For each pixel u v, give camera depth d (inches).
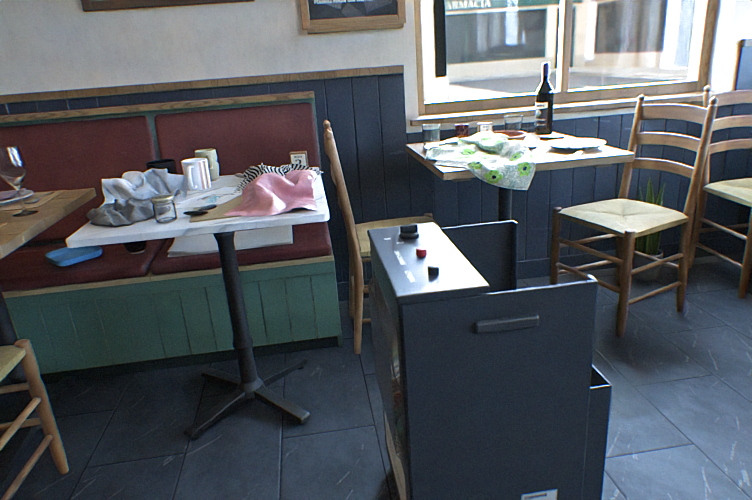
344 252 102.36
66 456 67.60
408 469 43.30
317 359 85.48
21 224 59.76
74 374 84.00
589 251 87.70
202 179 69.97
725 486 55.97
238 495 59.45
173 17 85.95
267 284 81.99
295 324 84.81
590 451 45.48
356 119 94.66
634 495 55.69
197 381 81.84
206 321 82.55
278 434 68.79
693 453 60.69
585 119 100.53
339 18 88.66
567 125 100.42
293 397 76.19
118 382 83.09
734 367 75.70
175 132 89.38
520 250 107.44
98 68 86.80
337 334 86.41
